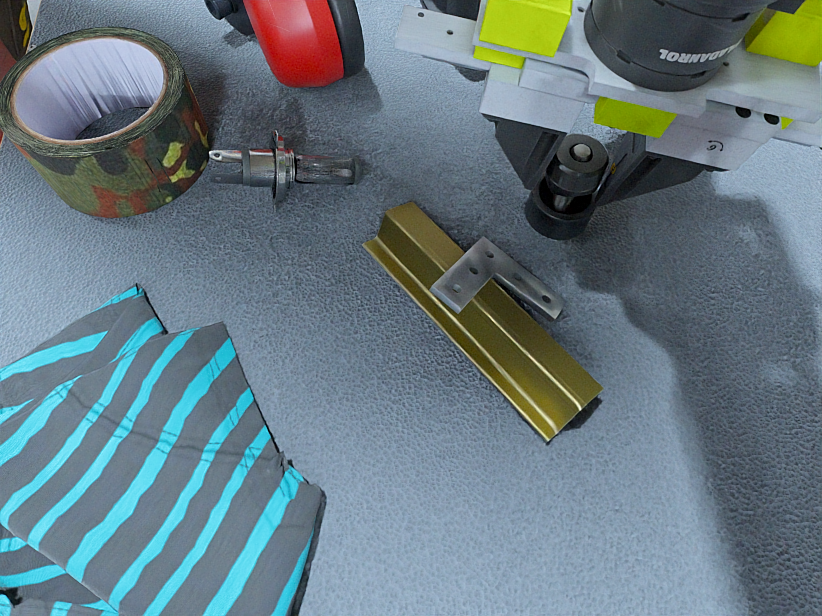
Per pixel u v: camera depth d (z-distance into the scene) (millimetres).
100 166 304
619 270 333
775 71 227
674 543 266
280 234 340
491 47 223
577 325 316
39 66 328
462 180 361
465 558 261
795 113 223
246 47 412
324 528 266
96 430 279
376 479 277
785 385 303
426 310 311
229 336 309
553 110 246
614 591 256
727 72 224
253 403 288
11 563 252
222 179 323
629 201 356
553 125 254
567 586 257
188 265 329
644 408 295
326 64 346
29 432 277
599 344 311
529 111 250
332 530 266
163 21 423
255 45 413
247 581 239
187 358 292
